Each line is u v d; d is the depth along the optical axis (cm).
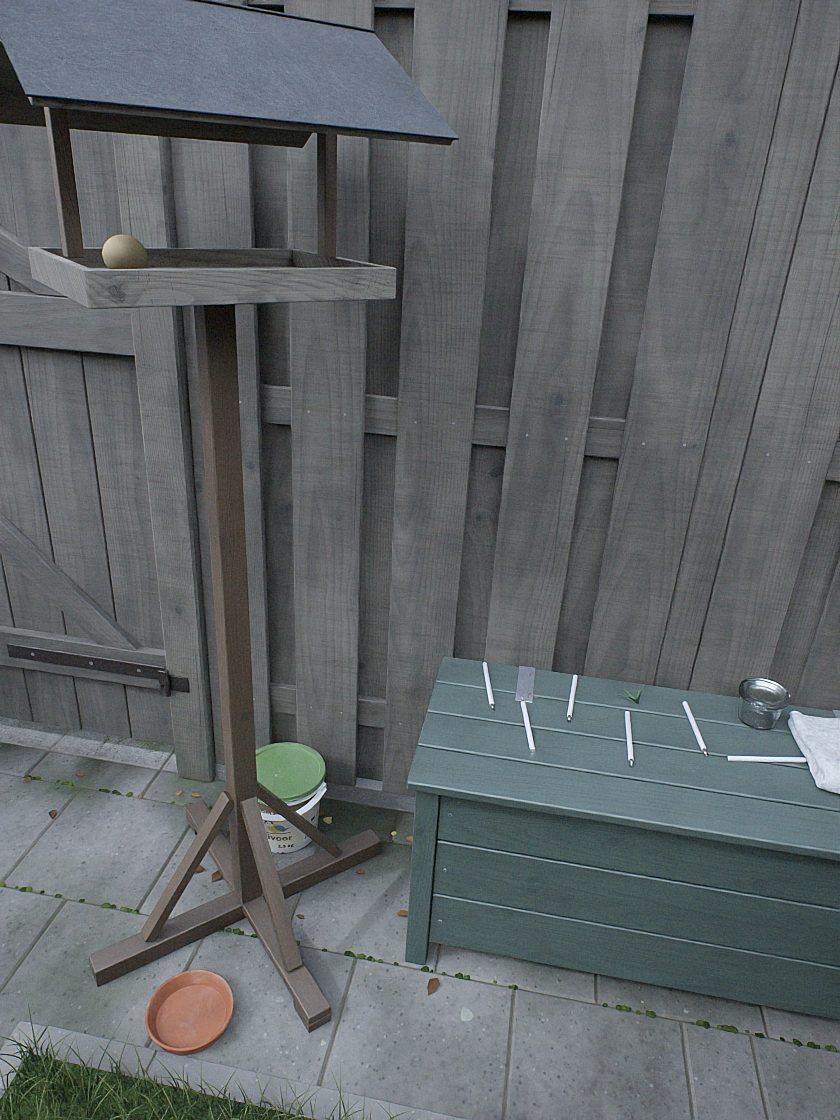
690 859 126.8
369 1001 141.0
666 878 130.1
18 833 172.2
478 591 160.9
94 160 138.7
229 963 146.3
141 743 201.8
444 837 134.3
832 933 128.0
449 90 121.6
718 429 135.6
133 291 87.2
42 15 78.8
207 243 138.0
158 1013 136.0
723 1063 134.0
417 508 151.9
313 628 167.8
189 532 161.1
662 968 138.0
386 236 135.4
